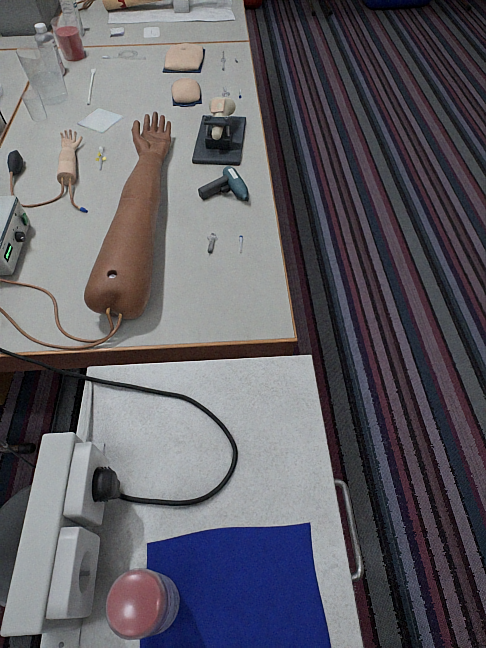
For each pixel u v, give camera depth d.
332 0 3.648
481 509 1.308
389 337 1.672
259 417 0.652
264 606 0.513
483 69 2.920
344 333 1.685
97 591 0.524
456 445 1.423
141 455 0.620
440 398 1.521
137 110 1.276
